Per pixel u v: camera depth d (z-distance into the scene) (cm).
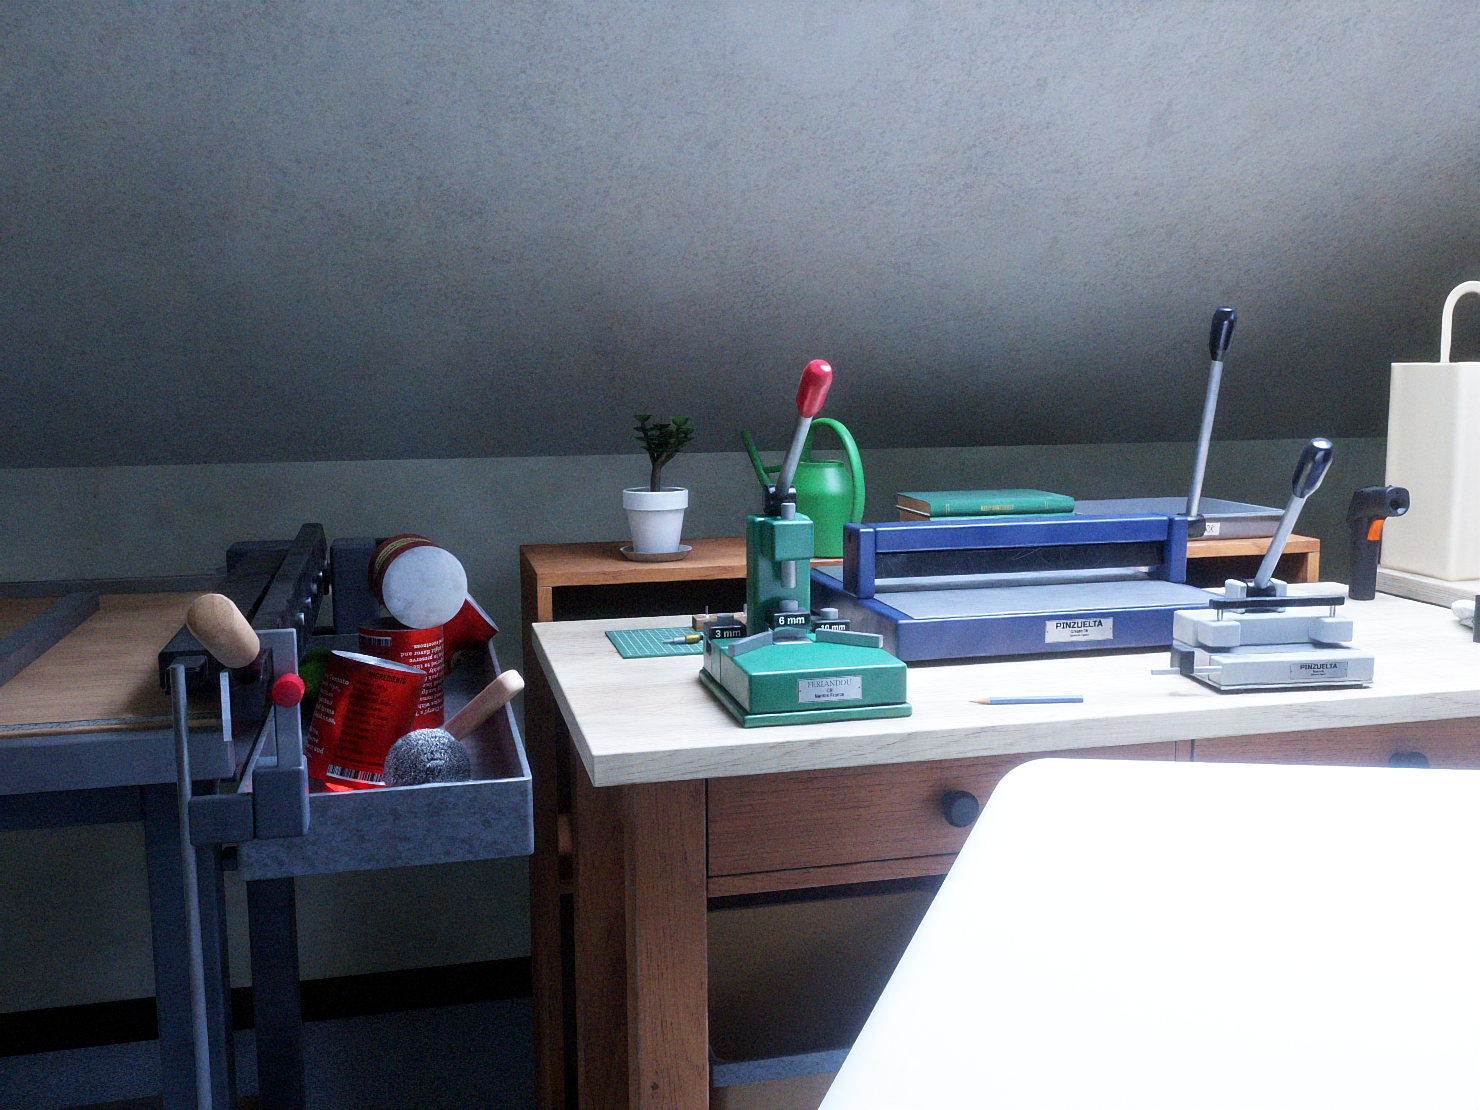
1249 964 61.1
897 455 257.7
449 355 210.3
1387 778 86.2
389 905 245.7
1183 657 131.0
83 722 101.7
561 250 191.3
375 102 161.9
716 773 116.8
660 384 226.1
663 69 163.5
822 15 159.3
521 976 252.0
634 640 158.7
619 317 207.5
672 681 139.5
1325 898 67.9
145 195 170.4
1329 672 133.3
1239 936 64.1
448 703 157.1
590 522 245.5
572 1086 204.0
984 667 144.9
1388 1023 54.9
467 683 166.9
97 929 234.2
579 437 237.8
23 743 97.7
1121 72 174.8
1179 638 140.7
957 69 170.3
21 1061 230.7
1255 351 243.4
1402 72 182.2
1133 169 192.7
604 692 135.0
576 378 221.0
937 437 255.9
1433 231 217.1
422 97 162.2
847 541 158.4
